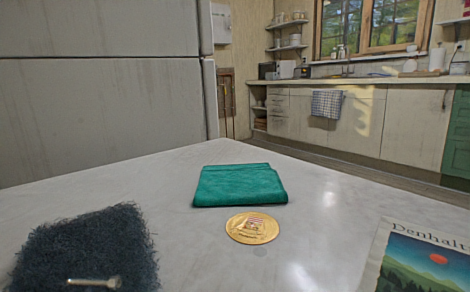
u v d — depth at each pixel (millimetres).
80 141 617
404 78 1978
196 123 809
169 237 258
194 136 813
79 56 585
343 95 2461
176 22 709
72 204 341
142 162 499
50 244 232
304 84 2814
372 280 191
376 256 215
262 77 3597
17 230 287
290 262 215
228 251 233
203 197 320
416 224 256
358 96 2342
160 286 198
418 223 258
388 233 244
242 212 297
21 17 511
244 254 228
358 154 2518
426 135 1964
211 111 836
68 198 360
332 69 3091
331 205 301
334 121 2597
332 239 241
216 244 244
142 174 435
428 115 1928
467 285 182
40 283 191
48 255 229
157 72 702
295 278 198
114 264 203
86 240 241
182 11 713
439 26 2198
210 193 333
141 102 690
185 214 300
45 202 352
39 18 529
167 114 743
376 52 2670
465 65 1861
